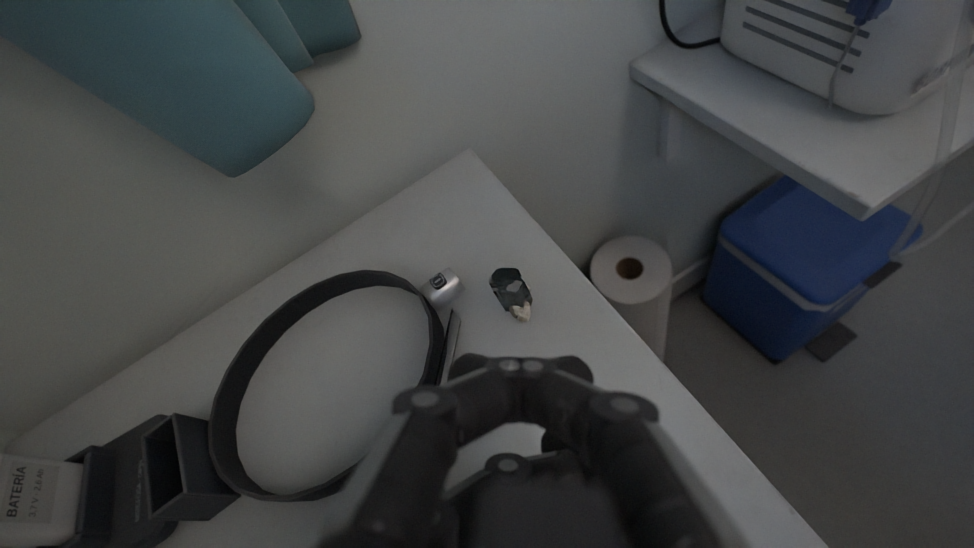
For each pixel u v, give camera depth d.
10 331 0.383
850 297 0.825
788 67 0.411
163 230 0.387
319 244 0.453
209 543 0.325
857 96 0.371
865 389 0.948
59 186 0.327
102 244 0.370
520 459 0.154
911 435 0.887
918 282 1.023
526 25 0.423
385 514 0.079
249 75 0.214
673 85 0.478
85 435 0.412
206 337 0.432
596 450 0.109
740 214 0.856
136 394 0.420
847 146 0.383
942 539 0.801
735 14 0.426
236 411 0.374
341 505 0.082
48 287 0.373
